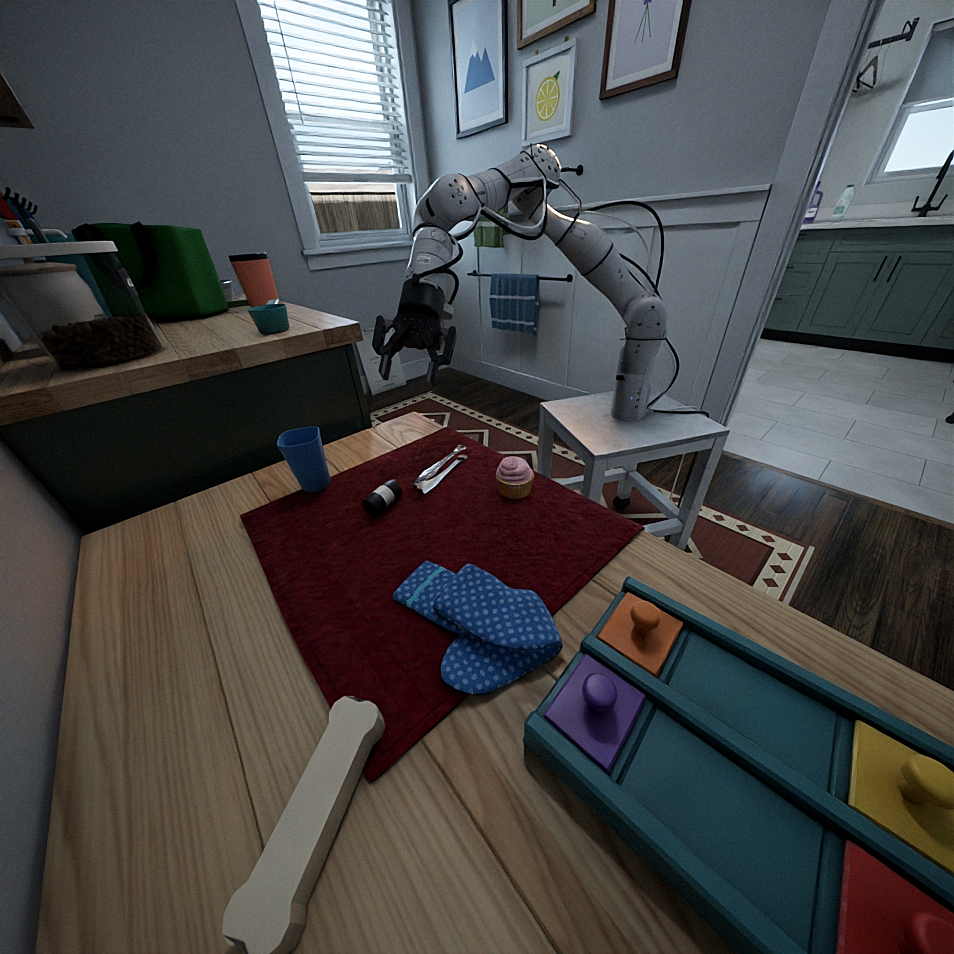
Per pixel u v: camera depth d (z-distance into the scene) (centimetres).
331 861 25.9
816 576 122.8
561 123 177.8
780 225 134.4
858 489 158.5
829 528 140.6
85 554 54.0
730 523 145.5
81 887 25.5
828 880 22.2
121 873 26.0
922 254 256.8
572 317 217.3
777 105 124.6
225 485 67.4
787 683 31.6
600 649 33.8
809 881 22.2
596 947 22.1
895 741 27.2
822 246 291.2
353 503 59.8
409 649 38.2
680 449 98.7
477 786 28.9
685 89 140.4
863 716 28.4
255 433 73.1
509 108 195.4
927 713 31.1
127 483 62.8
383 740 31.5
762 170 133.6
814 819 24.5
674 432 99.5
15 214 113.6
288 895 22.8
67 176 159.4
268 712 34.3
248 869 25.8
